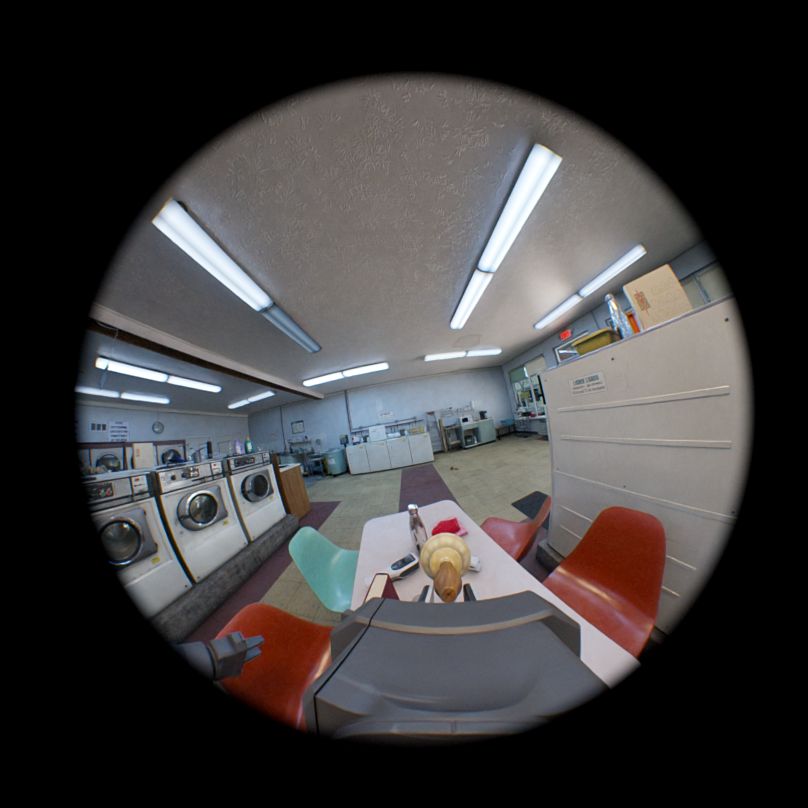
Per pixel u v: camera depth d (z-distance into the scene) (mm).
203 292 490
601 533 271
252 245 464
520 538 652
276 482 1675
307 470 4502
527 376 4450
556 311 1922
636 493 219
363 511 2073
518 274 1294
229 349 1332
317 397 4831
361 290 1395
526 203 426
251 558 698
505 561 361
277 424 4892
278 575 712
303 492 2085
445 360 4264
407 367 4316
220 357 1334
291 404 4994
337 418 5105
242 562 589
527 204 431
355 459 4190
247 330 1237
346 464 4988
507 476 2286
